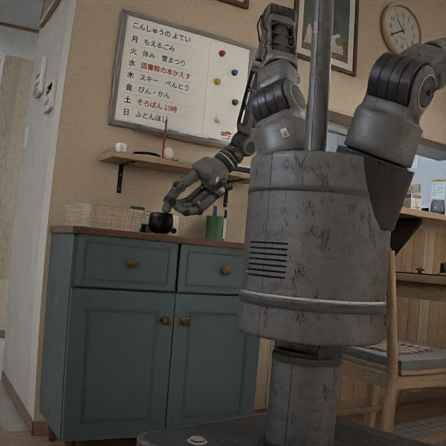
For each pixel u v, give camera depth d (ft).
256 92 4.978
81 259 5.607
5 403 7.550
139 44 7.143
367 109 3.962
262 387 8.101
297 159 3.933
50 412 5.916
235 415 6.516
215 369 6.385
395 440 4.578
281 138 4.641
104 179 6.944
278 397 4.169
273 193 4.021
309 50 8.588
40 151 7.493
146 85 7.195
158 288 6.038
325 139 4.339
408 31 9.735
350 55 9.032
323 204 3.856
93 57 6.867
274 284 3.935
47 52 8.039
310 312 3.816
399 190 3.972
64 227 5.854
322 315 3.807
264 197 4.087
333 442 4.226
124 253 5.845
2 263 12.407
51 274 6.357
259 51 6.157
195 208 6.351
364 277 3.899
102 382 5.696
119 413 5.783
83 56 6.800
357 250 3.875
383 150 3.898
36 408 6.453
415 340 9.803
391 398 5.420
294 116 4.735
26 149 8.577
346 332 3.829
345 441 4.486
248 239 4.239
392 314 5.441
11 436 6.277
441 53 4.069
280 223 3.956
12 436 6.282
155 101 7.259
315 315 3.810
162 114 7.310
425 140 10.150
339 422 5.067
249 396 6.618
